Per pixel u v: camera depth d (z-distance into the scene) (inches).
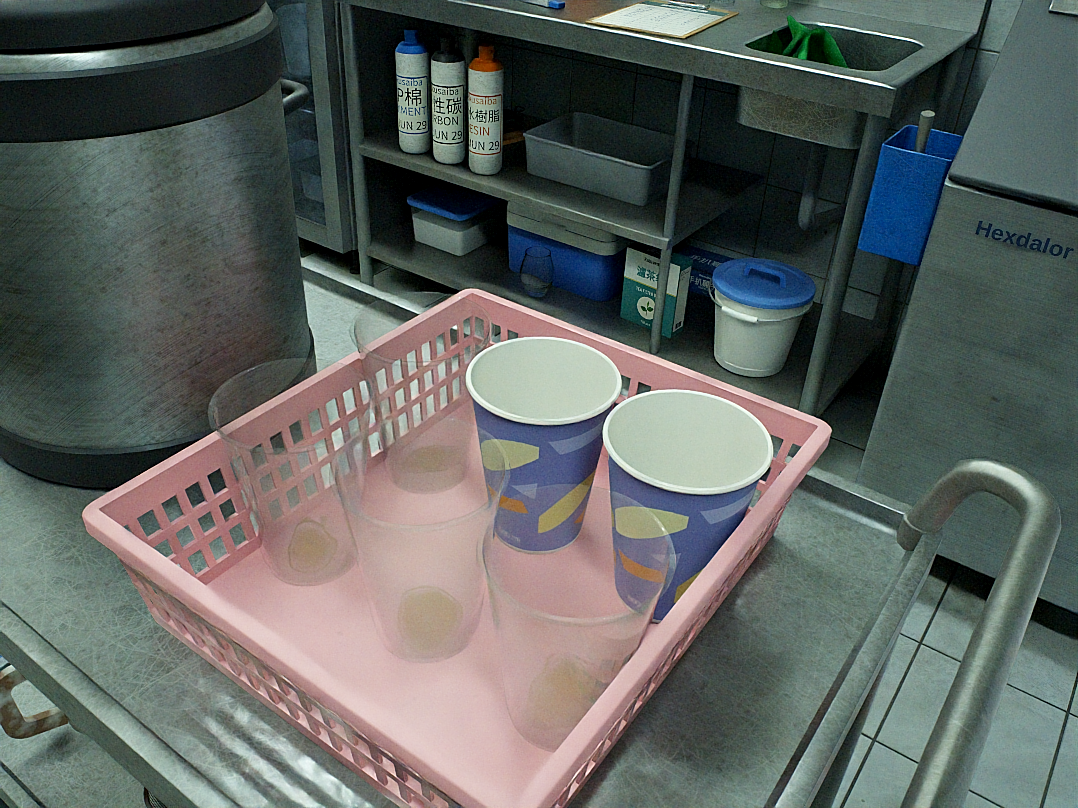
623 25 70.78
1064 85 50.41
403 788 17.09
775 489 20.79
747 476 21.04
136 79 19.92
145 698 19.75
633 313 87.94
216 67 21.20
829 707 19.35
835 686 20.61
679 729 19.60
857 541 24.67
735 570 21.87
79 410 23.88
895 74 62.56
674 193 75.13
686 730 19.58
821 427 22.85
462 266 97.19
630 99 96.87
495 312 27.83
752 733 19.57
